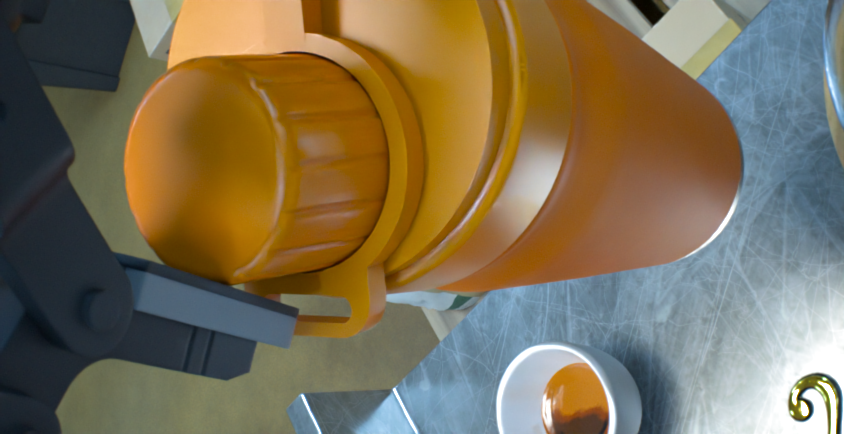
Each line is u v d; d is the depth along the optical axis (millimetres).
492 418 562
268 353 2114
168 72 130
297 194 124
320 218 130
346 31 149
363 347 1905
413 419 605
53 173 94
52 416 103
